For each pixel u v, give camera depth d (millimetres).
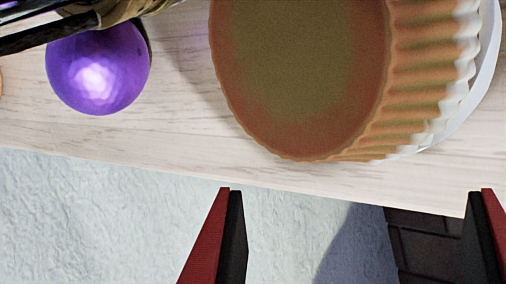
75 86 256
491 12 146
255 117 161
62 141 382
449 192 202
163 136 303
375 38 131
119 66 257
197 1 247
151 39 278
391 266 1556
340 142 143
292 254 1314
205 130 278
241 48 159
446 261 1451
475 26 141
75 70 254
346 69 138
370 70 134
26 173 915
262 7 152
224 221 107
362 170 223
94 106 263
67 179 967
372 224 1495
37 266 926
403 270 1567
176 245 1122
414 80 136
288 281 1311
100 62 253
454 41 140
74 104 264
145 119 308
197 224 1146
